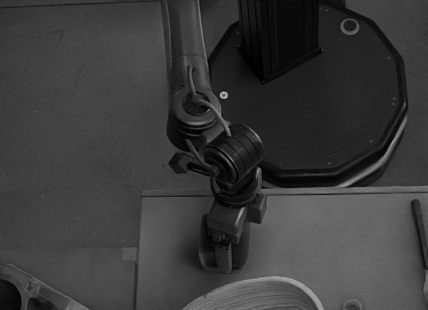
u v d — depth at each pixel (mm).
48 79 2749
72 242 2535
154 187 2581
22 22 2840
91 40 2791
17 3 2870
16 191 2611
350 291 1497
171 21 1377
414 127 2590
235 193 1343
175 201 1585
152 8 2820
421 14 2736
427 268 1484
